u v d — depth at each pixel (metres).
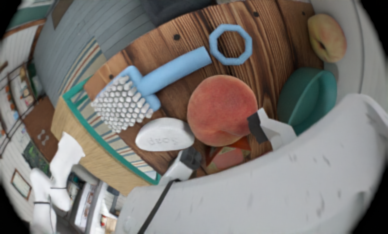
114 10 0.609
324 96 0.140
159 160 0.261
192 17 0.118
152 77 0.138
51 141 0.894
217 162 0.203
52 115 1.024
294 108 0.122
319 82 0.140
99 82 0.161
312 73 0.103
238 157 0.197
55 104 1.074
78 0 0.399
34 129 0.590
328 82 0.112
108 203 1.700
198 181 0.061
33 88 0.678
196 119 0.120
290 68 0.146
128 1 0.584
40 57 0.593
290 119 0.131
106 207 1.581
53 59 0.706
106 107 0.154
